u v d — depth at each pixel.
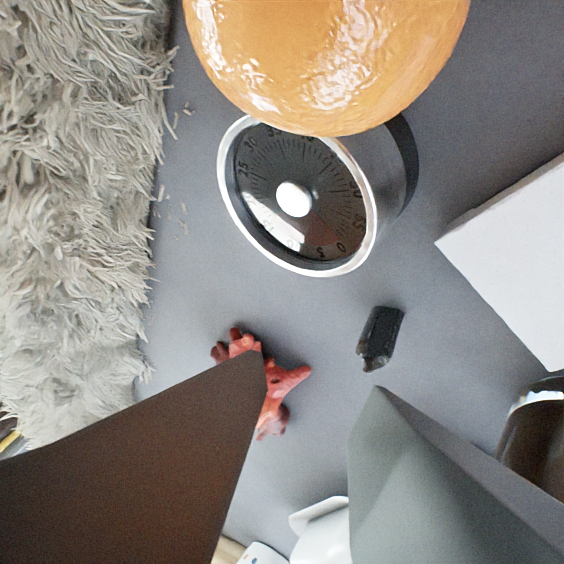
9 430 2.411
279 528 0.574
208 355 0.396
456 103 0.169
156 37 0.236
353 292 0.256
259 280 0.296
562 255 0.167
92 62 0.231
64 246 0.301
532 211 0.163
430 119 0.178
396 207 0.182
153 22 0.230
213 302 0.342
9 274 0.314
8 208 0.283
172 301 0.375
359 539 0.055
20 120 0.237
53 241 0.310
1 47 0.199
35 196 0.252
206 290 0.337
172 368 0.456
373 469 0.057
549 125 0.156
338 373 0.309
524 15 0.141
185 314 0.376
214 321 0.357
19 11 0.200
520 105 0.157
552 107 0.152
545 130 0.158
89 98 0.230
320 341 0.299
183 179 0.278
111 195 0.306
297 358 0.325
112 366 0.500
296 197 0.184
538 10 0.139
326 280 0.262
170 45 0.227
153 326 0.423
